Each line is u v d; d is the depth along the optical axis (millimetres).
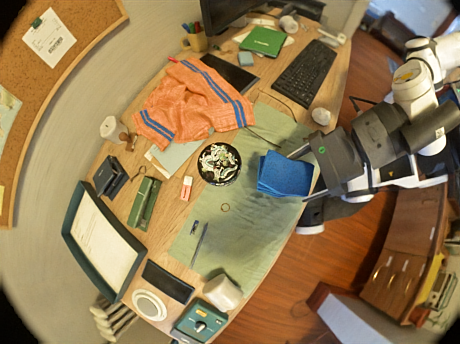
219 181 329
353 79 1436
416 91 96
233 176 333
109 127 358
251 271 330
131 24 277
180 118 396
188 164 393
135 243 321
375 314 440
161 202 373
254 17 597
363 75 1473
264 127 422
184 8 386
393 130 133
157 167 390
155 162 392
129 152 409
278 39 501
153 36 378
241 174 390
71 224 336
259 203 372
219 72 466
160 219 362
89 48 207
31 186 182
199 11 453
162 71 489
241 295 272
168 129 410
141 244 337
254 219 363
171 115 369
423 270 336
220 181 329
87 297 388
